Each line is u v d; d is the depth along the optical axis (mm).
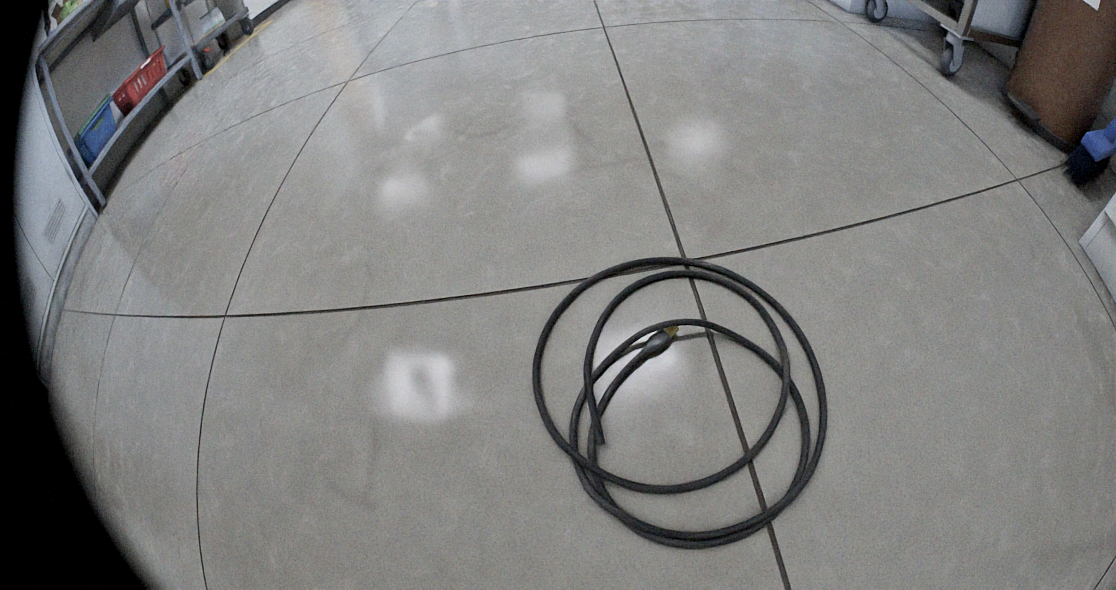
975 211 402
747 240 385
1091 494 111
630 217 408
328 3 1498
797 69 645
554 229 398
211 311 290
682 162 467
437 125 540
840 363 288
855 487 214
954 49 619
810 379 281
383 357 291
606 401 273
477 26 834
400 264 364
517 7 914
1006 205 408
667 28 765
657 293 345
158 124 863
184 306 283
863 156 477
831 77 630
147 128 894
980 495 177
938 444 222
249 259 355
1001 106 616
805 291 340
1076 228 367
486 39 767
